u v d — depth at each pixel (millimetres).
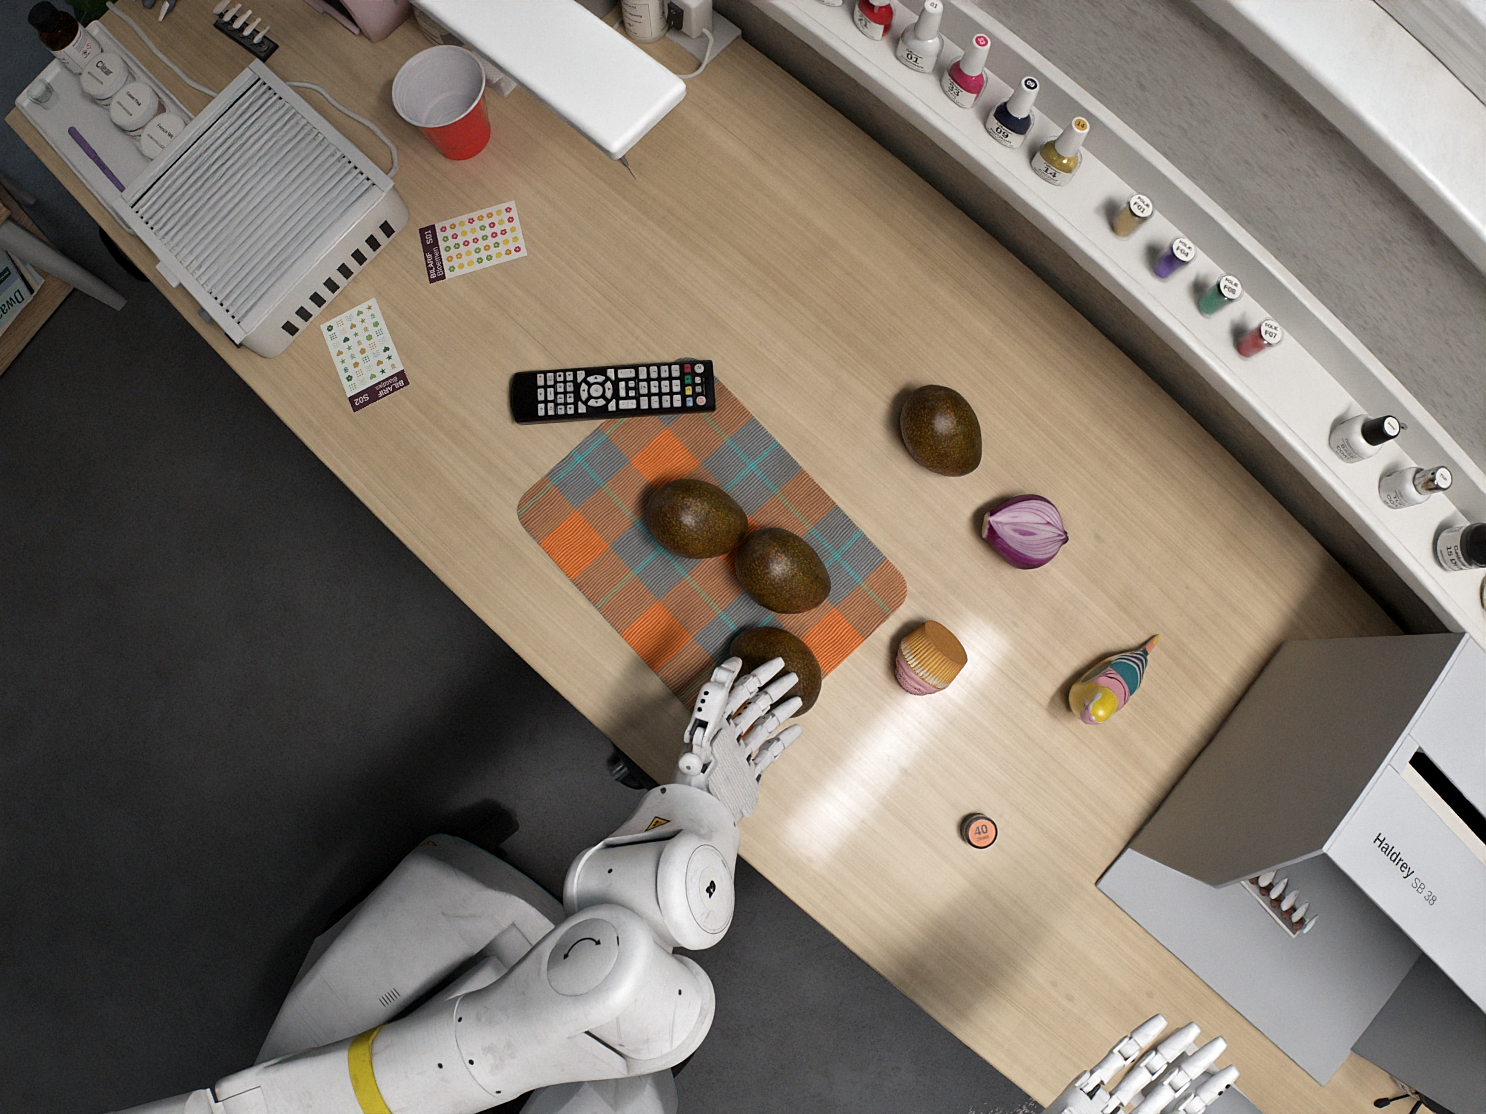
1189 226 771
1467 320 614
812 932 1676
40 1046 1619
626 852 665
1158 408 1011
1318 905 942
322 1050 637
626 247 1024
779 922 1677
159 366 1782
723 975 1665
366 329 1011
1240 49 592
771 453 997
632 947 583
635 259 1023
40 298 1632
